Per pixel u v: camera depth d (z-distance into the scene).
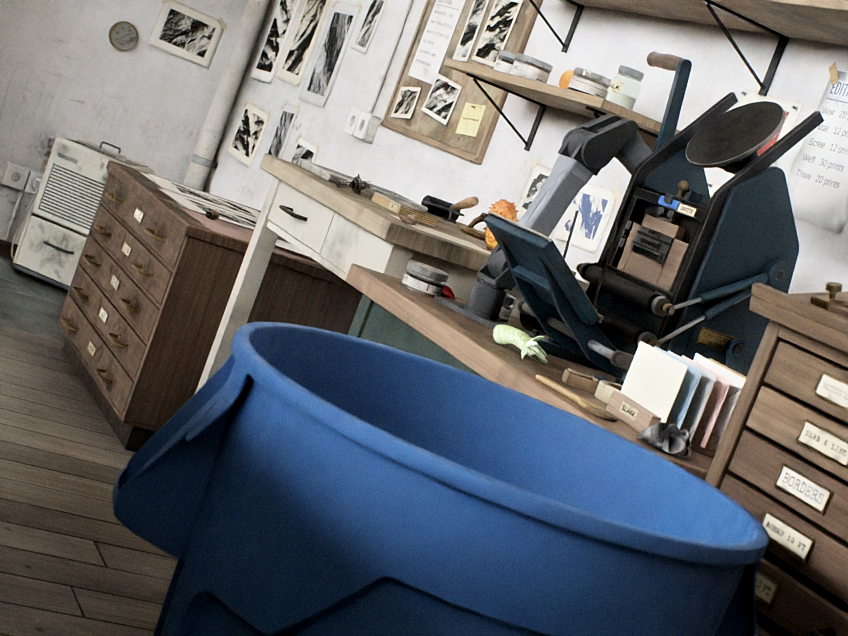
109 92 6.072
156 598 3.041
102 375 4.225
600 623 1.431
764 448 1.971
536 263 2.515
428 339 2.733
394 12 5.044
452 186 4.320
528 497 1.375
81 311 4.619
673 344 2.538
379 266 3.133
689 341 2.547
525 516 1.390
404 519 1.404
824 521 1.841
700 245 2.516
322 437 1.444
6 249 6.054
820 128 2.983
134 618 2.896
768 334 2.019
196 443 1.581
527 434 1.976
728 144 2.618
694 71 3.420
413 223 3.186
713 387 2.234
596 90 3.429
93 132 6.088
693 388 2.185
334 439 1.436
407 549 1.404
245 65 6.168
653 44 3.600
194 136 6.253
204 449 1.583
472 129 4.273
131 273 4.270
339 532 1.428
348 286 4.101
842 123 2.929
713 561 1.468
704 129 2.711
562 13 4.032
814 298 1.918
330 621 1.447
